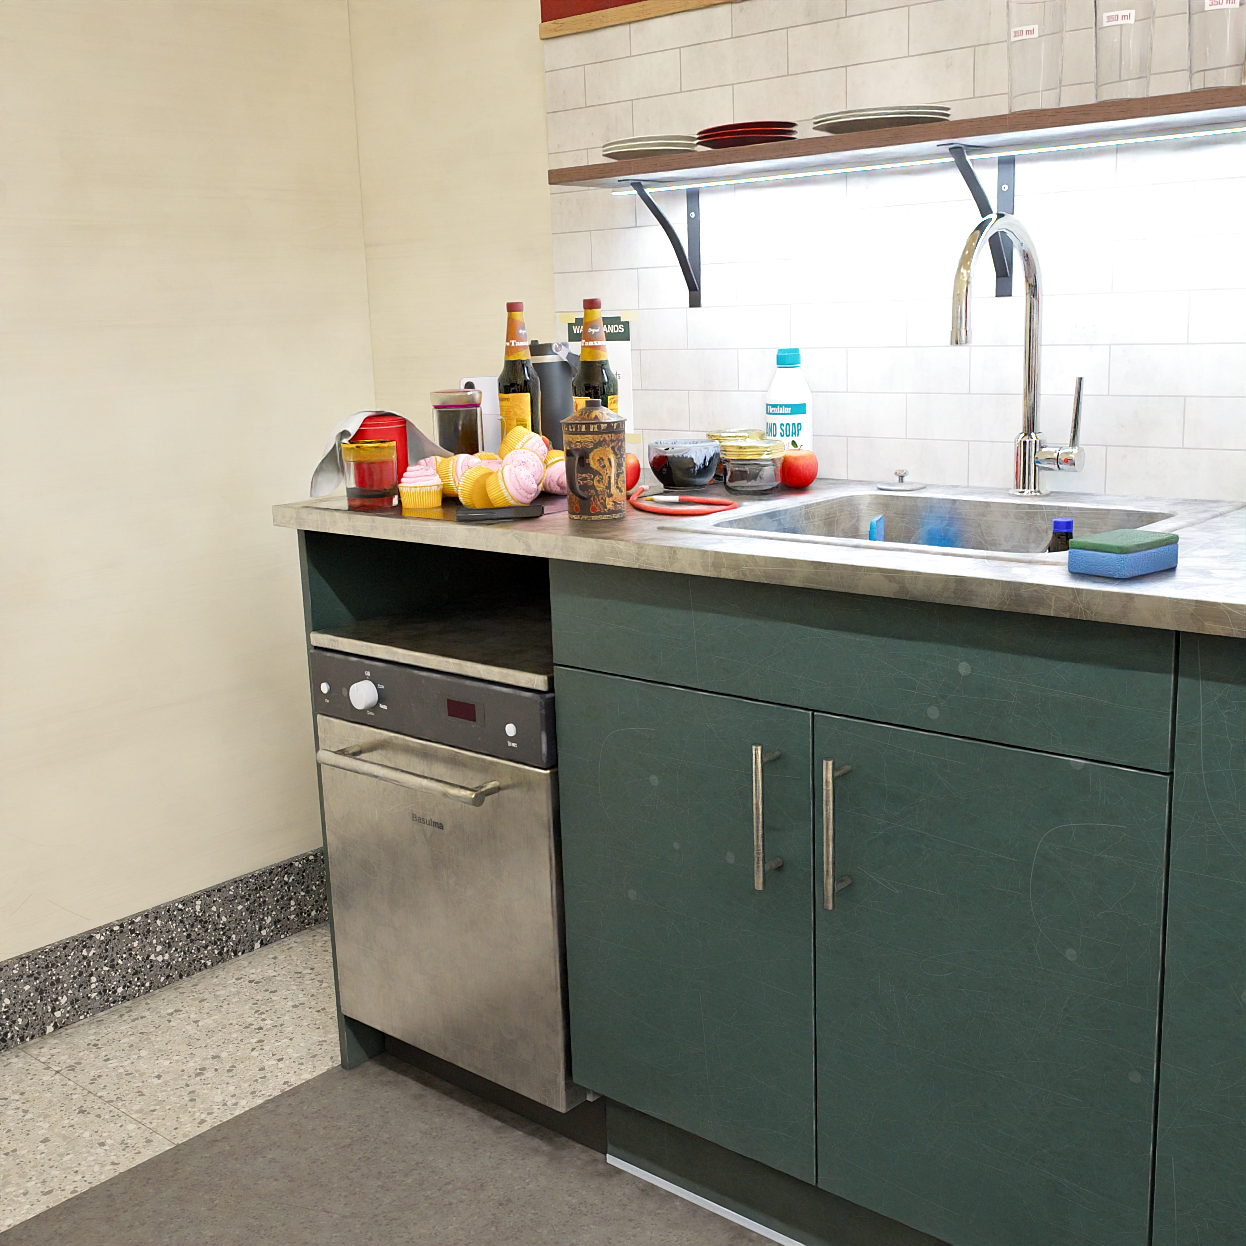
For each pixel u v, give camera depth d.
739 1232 1.909
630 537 1.727
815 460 2.108
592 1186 2.020
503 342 2.645
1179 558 1.469
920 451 2.116
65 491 2.441
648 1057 1.890
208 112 2.559
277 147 2.671
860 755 1.586
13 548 2.385
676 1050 1.854
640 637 1.766
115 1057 2.423
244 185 2.629
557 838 1.928
